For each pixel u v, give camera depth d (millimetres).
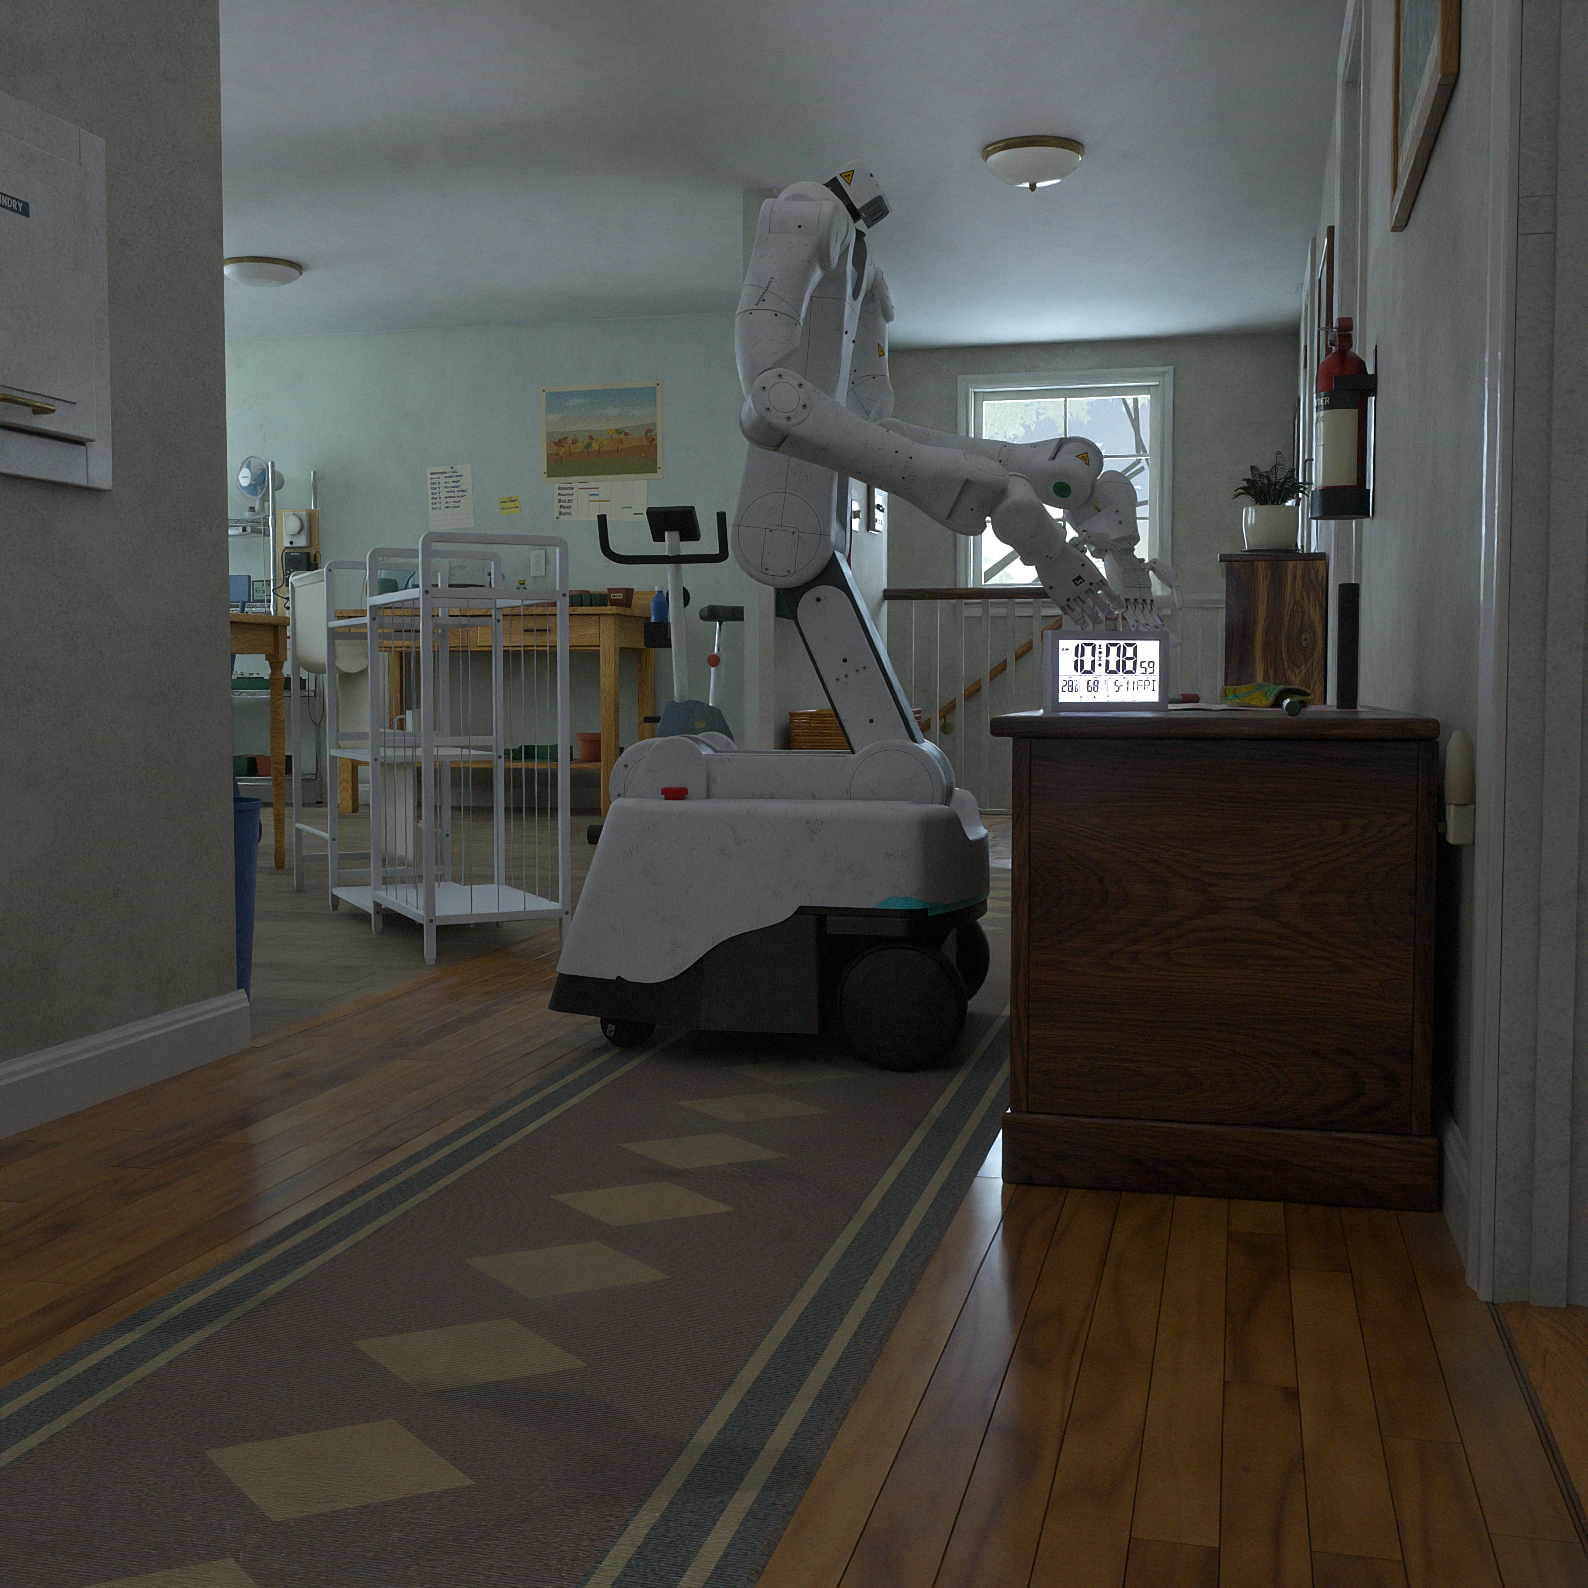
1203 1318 1560
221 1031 2638
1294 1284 1648
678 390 7660
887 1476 1259
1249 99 4812
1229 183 5625
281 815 5296
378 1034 2817
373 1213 1859
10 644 2193
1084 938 1948
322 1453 1280
